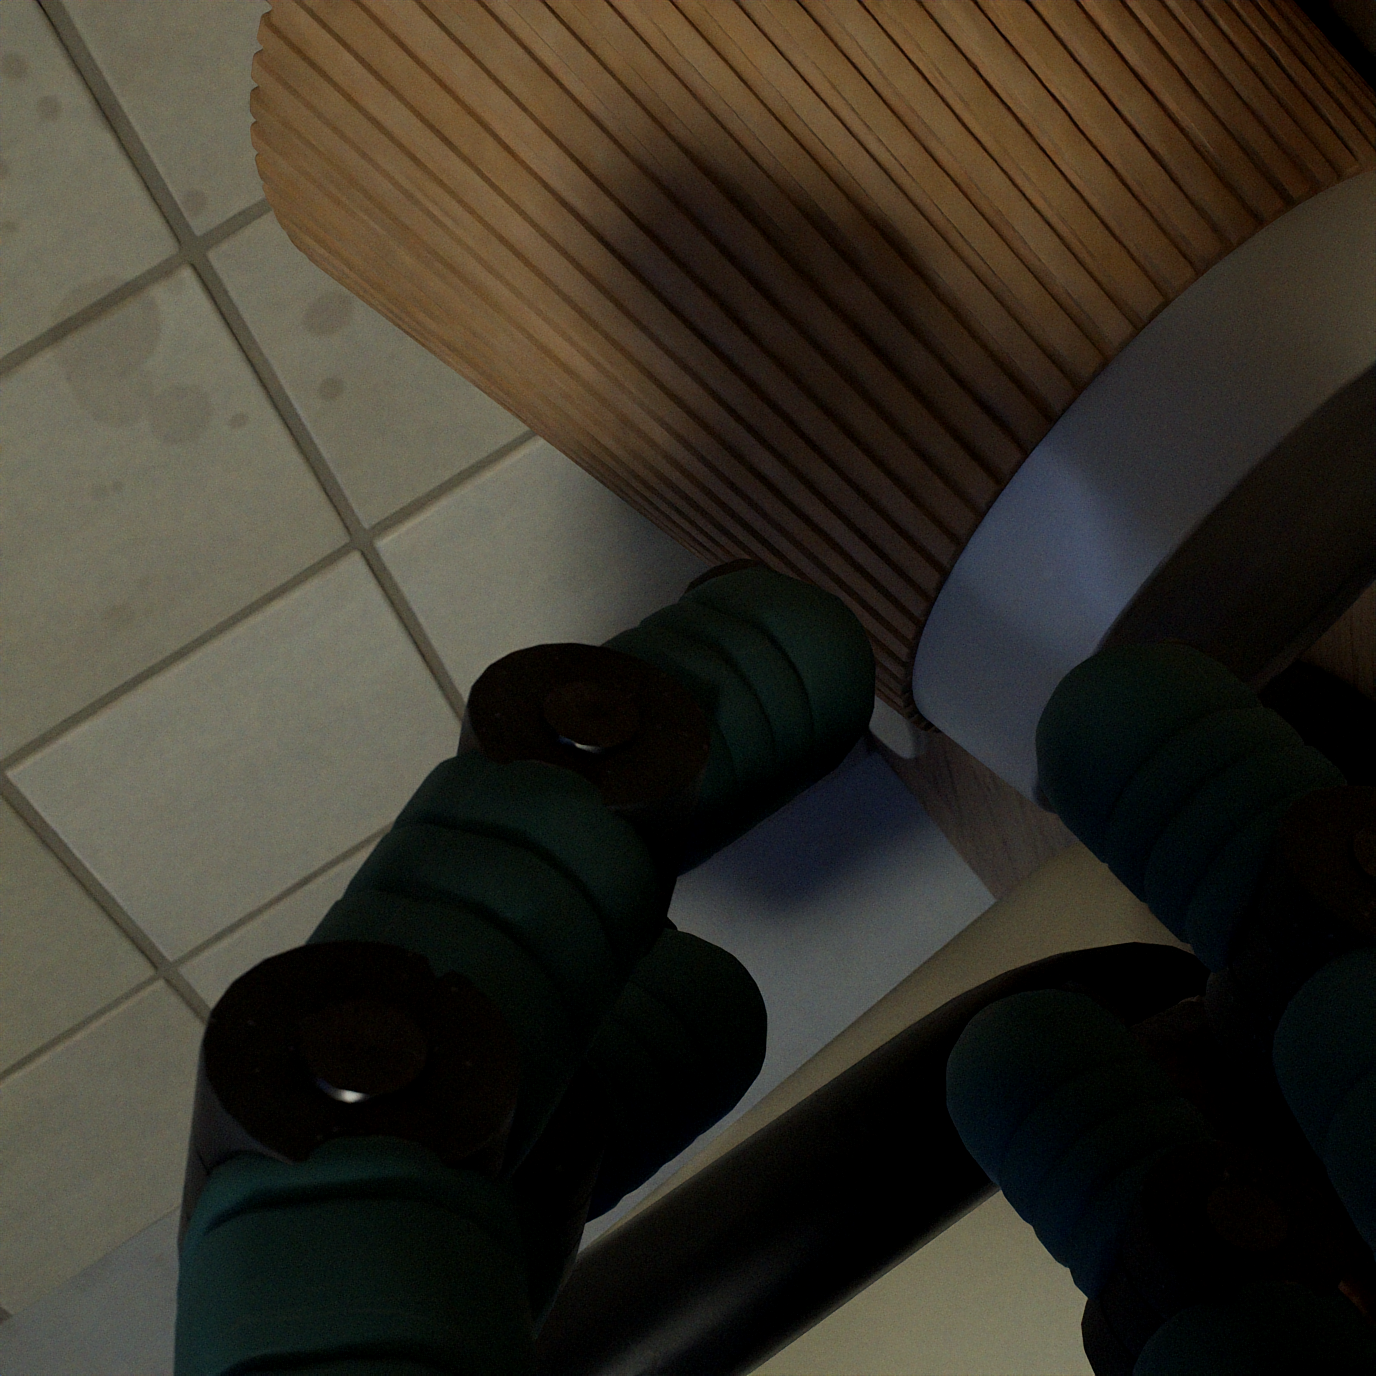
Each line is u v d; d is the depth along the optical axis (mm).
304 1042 144
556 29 259
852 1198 309
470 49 265
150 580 607
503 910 156
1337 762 380
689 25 254
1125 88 248
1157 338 242
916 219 247
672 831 171
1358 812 180
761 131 252
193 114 528
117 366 560
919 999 412
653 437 272
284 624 639
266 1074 143
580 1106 196
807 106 251
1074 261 243
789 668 182
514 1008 152
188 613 620
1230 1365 191
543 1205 190
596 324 269
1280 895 176
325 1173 138
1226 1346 192
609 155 259
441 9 266
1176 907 184
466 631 675
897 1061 316
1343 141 253
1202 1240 198
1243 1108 231
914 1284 369
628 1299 309
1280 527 267
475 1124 143
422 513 638
